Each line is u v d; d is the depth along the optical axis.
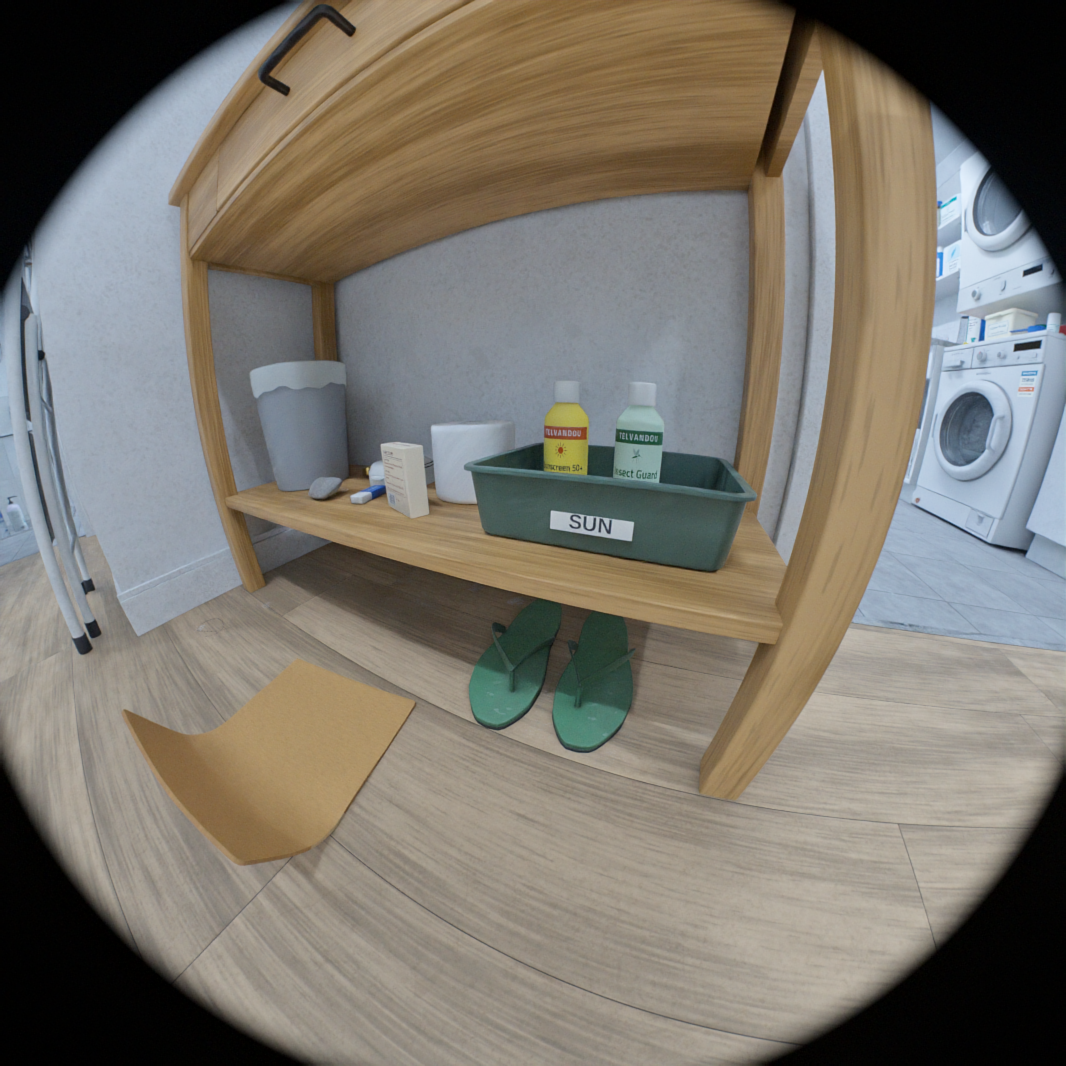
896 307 0.093
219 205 0.249
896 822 0.166
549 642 0.412
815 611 0.158
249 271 0.429
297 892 0.152
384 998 0.101
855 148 0.074
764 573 0.241
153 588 0.412
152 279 0.313
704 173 0.264
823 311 0.301
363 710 0.337
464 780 0.272
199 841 0.161
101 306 0.258
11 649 0.256
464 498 0.410
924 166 0.060
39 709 0.197
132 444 0.360
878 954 0.086
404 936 0.141
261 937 0.115
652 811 0.237
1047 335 0.407
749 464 0.384
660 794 0.252
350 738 0.299
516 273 0.460
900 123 0.055
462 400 0.583
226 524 0.498
